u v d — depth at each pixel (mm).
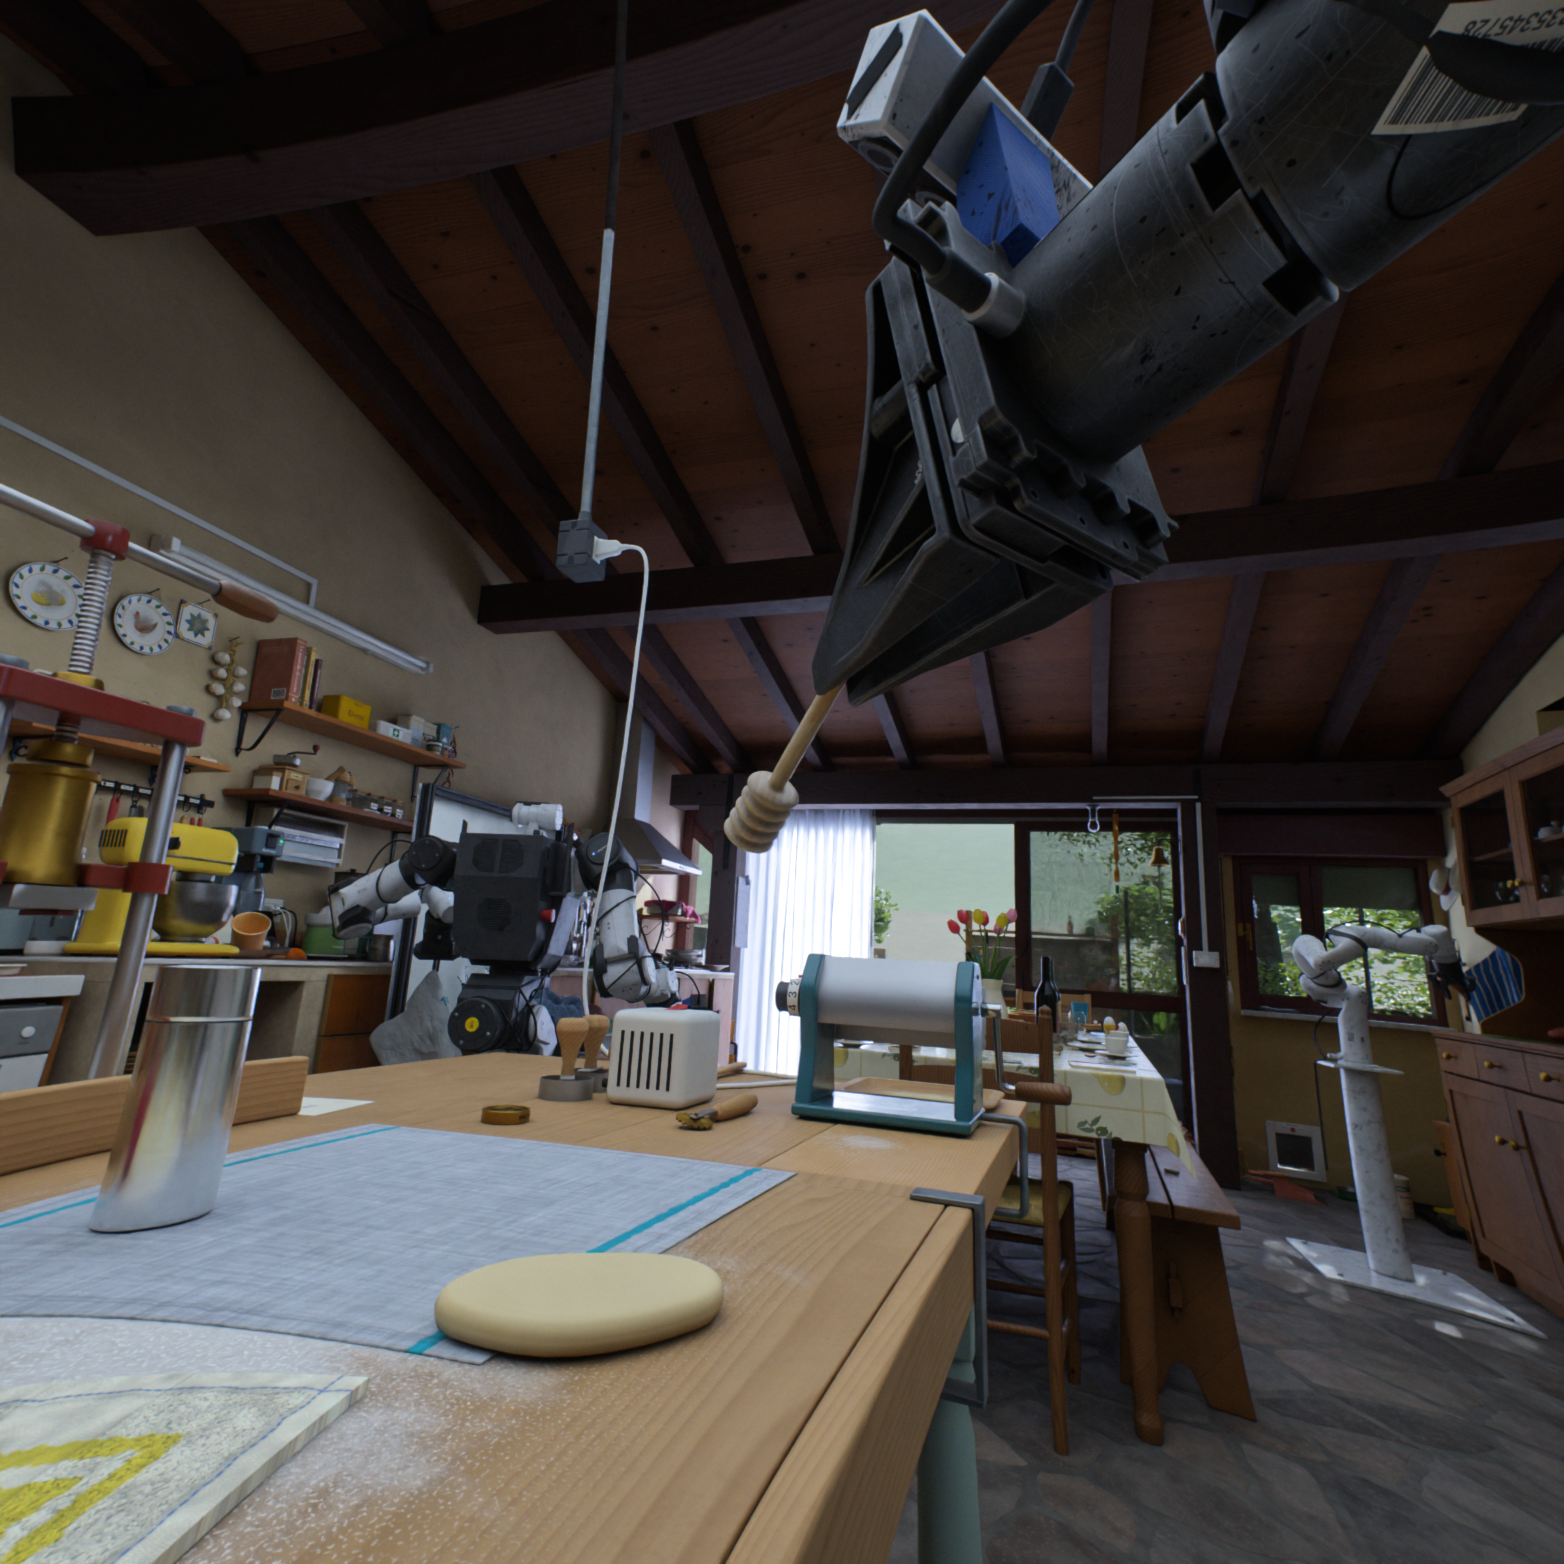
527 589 4595
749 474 3978
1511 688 4551
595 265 3195
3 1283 420
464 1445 277
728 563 4545
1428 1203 5130
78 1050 2257
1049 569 254
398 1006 2834
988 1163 836
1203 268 210
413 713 4209
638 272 3196
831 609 300
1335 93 191
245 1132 709
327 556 3770
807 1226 510
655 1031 1046
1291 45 195
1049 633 4740
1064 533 241
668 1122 949
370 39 2738
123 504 3028
